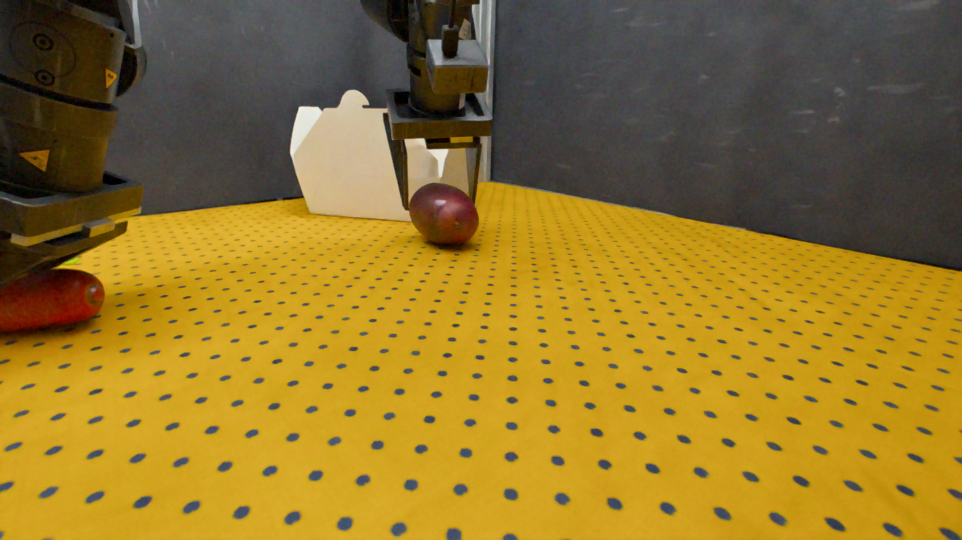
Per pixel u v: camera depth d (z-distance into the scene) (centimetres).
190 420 20.8
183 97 60.5
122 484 17.2
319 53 69.8
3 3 20.9
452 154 56.3
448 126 41.7
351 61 73.8
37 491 16.8
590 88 72.8
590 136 75.0
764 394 23.6
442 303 34.2
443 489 17.3
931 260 46.3
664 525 15.9
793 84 52.2
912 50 43.3
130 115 57.4
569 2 72.6
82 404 21.8
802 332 30.6
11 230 22.3
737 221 60.1
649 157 68.1
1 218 22.0
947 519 16.4
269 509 16.3
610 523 16.0
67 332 28.9
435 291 36.5
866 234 49.3
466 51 32.7
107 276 38.7
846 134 48.8
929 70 42.9
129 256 44.0
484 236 53.0
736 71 55.3
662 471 18.4
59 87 22.8
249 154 68.8
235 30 62.7
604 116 72.1
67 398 22.3
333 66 71.7
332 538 15.2
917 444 20.2
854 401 23.2
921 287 39.5
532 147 86.4
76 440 19.5
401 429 20.6
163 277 38.6
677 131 63.4
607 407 22.4
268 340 28.3
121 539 15.0
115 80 25.3
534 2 78.0
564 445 19.7
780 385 24.4
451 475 18.0
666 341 29.0
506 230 55.9
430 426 20.8
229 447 19.2
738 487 17.6
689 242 52.2
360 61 75.4
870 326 31.7
